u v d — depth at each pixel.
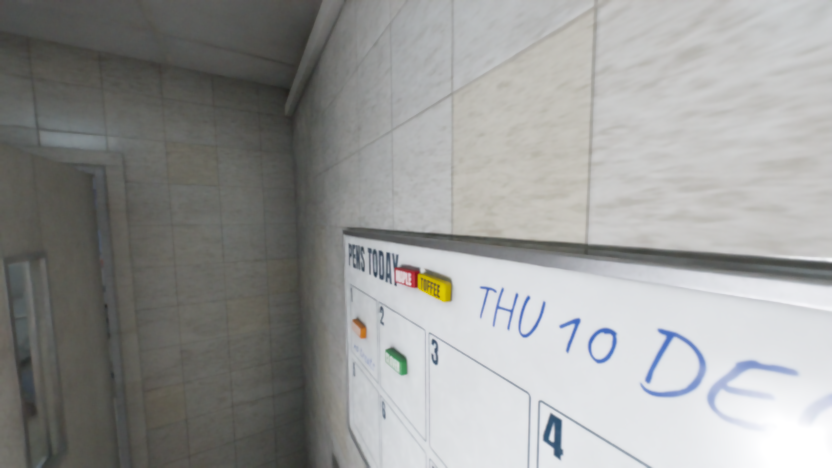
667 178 0.211
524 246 0.322
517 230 0.329
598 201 0.253
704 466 0.191
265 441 1.742
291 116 1.680
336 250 0.991
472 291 0.380
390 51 0.577
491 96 0.353
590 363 0.252
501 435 0.348
